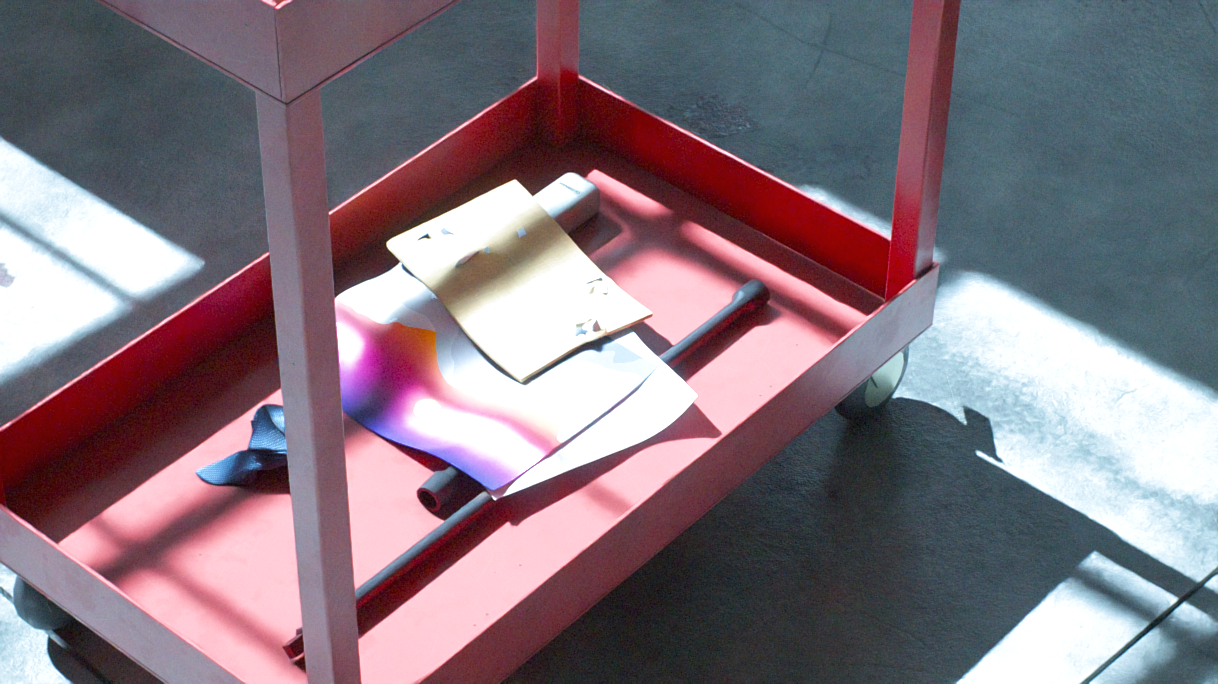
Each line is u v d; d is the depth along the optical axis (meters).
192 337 2.540
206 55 1.779
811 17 3.202
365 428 2.504
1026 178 2.986
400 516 2.423
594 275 2.629
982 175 2.989
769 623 2.506
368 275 2.661
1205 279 2.865
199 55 1.785
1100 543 2.584
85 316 2.807
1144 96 3.096
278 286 1.868
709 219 2.728
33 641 2.482
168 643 2.241
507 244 2.639
